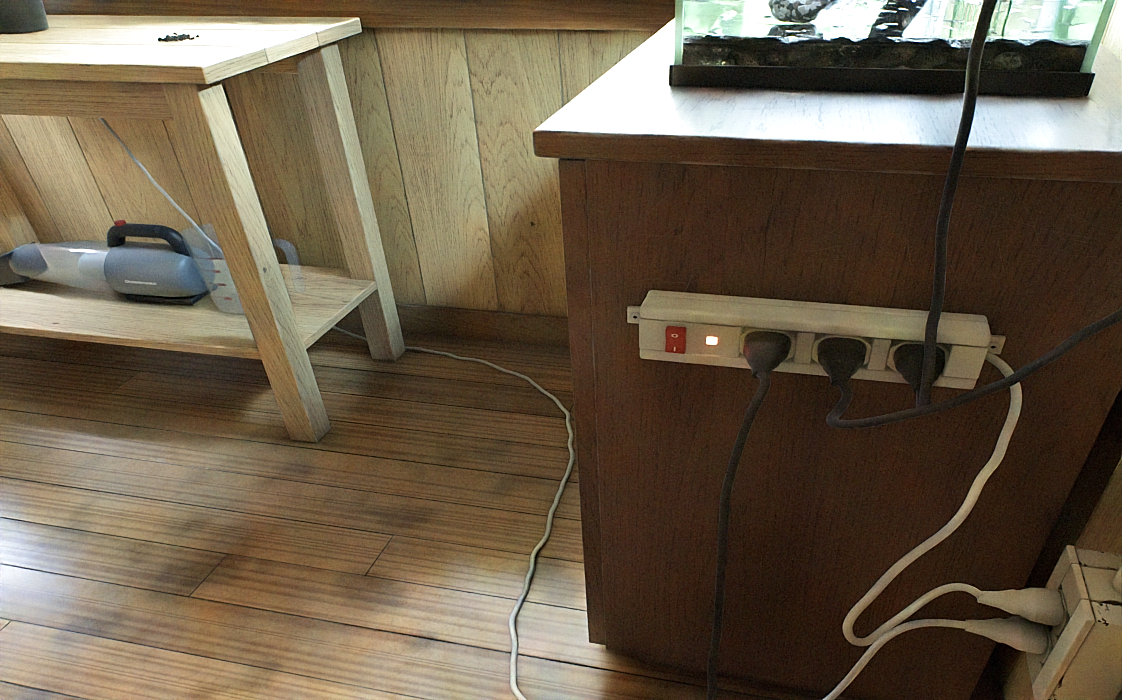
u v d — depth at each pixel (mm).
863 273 559
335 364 1558
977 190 506
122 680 955
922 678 824
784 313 566
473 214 1459
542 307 1554
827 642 822
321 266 1613
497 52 1265
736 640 854
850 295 571
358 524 1174
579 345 656
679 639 875
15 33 1167
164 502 1228
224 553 1133
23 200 1680
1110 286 525
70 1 1357
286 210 1546
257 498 1229
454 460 1295
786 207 541
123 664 975
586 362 665
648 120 549
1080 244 513
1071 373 571
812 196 532
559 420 1381
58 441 1368
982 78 579
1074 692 581
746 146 511
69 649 996
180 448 1342
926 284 553
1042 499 646
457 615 1025
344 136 1285
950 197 474
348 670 960
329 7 1265
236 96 1416
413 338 1636
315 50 1199
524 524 1165
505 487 1236
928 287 554
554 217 1426
